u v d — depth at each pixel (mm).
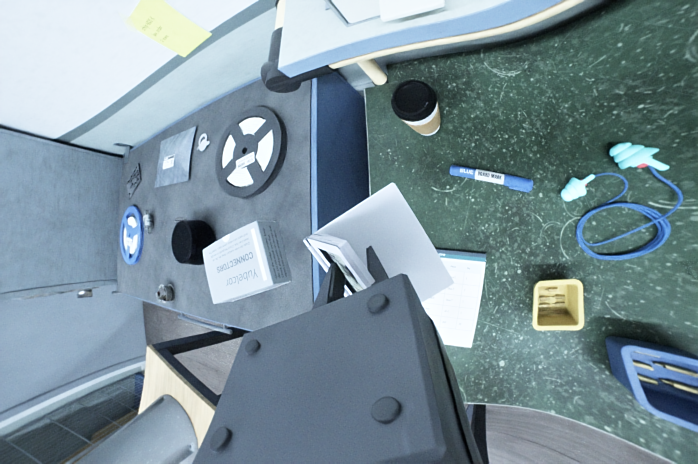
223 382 1867
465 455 52
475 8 149
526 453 1020
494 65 419
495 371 393
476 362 410
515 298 393
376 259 153
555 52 375
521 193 399
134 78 485
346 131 562
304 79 247
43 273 694
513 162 406
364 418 51
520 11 147
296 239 461
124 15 355
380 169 506
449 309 432
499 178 402
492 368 396
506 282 402
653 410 283
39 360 1835
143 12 350
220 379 1883
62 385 1916
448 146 455
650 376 312
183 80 520
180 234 511
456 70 450
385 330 72
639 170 326
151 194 699
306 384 67
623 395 323
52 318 1868
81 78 484
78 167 763
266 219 491
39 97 553
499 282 407
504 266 406
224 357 1859
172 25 369
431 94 363
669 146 319
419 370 56
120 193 822
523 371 373
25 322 1788
